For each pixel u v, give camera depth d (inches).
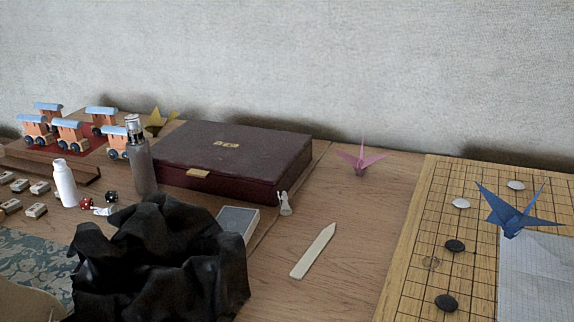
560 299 18.35
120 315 19.87
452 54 31.44
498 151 33.26
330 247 25.74
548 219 22.98
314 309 21.80
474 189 25.70
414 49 32.31
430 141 35.00
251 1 35.59
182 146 33.18
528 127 31.65
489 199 22.00
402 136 35.73
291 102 38.34
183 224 26.01
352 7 32.69
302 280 23.55
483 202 24.55
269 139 33.49
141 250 23.98
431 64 32.32
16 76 51.02
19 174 35.16
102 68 45.21
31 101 51.98
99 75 45.82
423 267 20.38
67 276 24.63
